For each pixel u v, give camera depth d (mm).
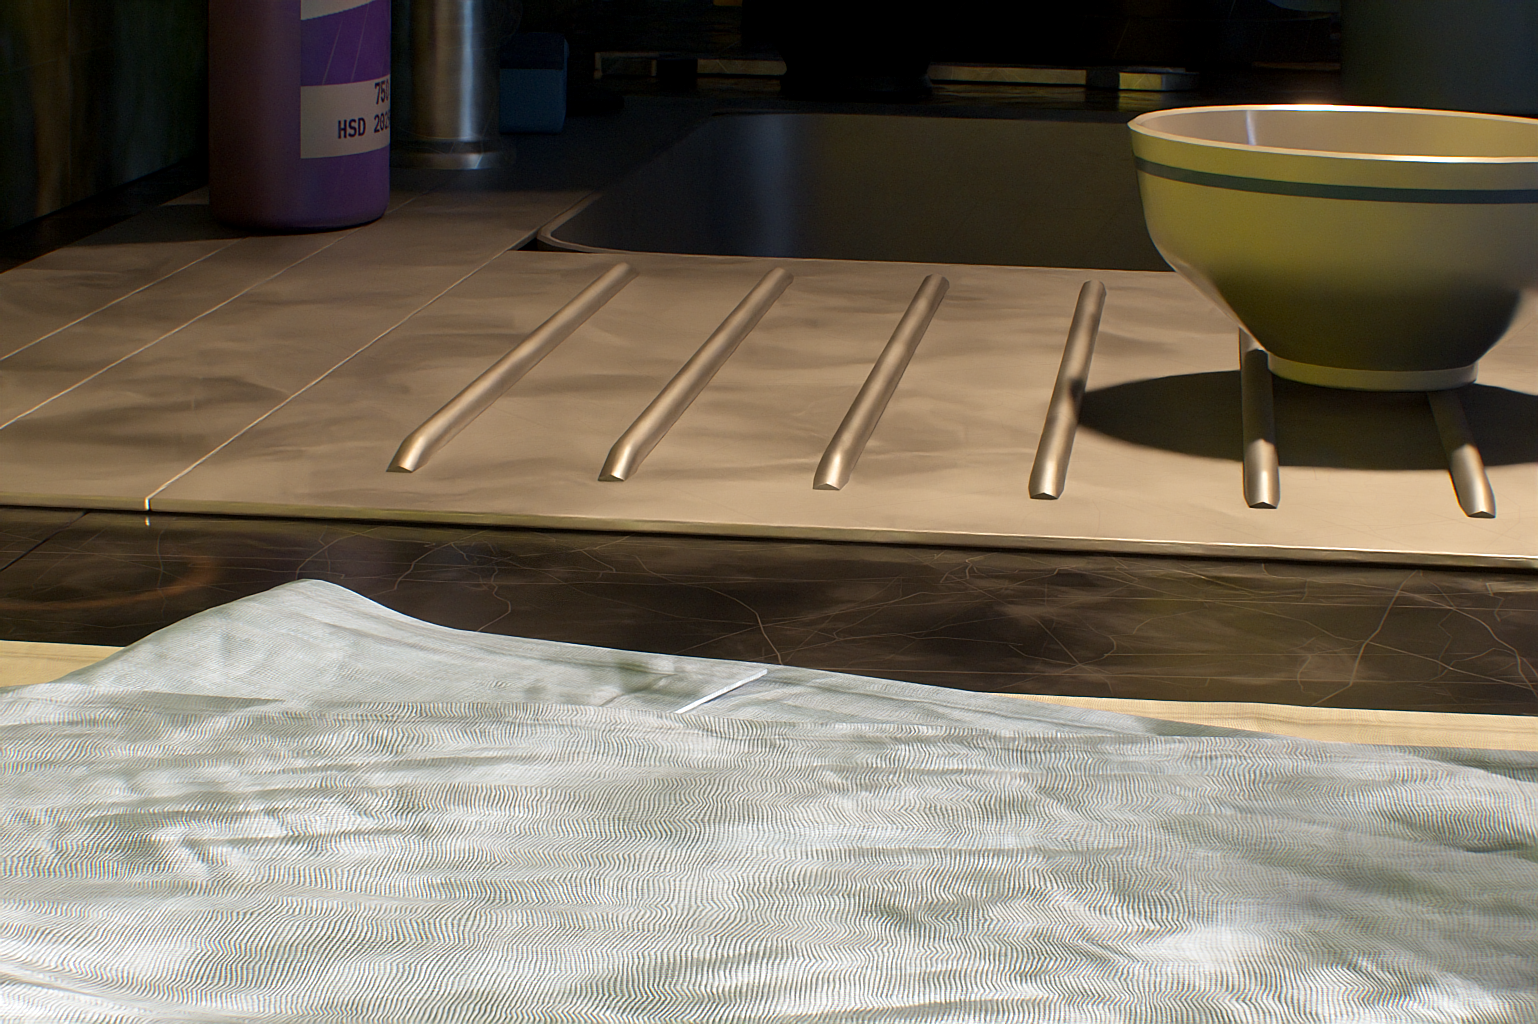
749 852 477
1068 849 484
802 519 690
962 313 946
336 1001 417
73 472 720
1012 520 693
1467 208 775
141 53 1223
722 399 815
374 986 423
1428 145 876
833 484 718
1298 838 490
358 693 555
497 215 1125
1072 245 1464
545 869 468
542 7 1959
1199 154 792
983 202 1466
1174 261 817
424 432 745
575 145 1326
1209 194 794
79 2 1151
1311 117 878
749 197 1459
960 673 589
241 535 680
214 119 1084
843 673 588
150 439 756
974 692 569
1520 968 439
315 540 677
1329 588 655
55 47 1129
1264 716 562
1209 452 764
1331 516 702
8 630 604
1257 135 874
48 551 664
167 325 904
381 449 750
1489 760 531
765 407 806
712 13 2048
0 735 520
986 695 567
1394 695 580
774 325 920
